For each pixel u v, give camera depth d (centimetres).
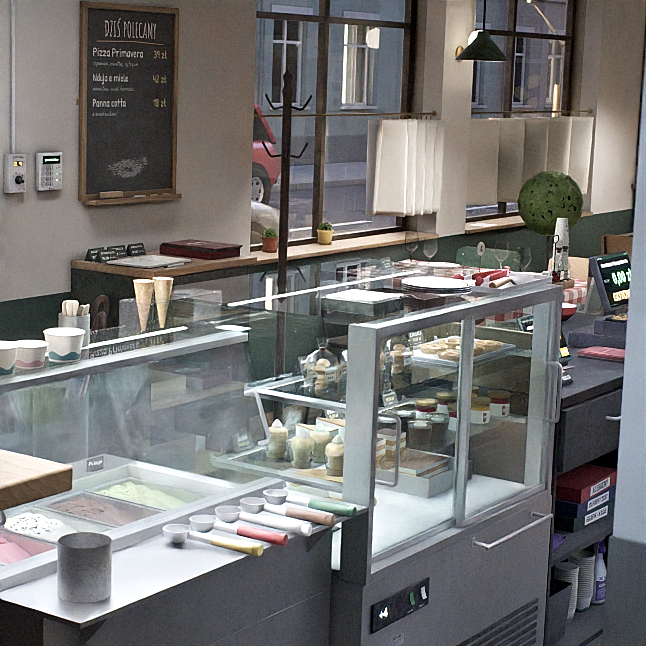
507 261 867.3
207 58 695.4
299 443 364.3
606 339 502.8
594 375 463.5
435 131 860.9
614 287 521.3
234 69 712.8
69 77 623.2
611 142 1080.2
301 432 365.7
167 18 667.4
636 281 71.5
